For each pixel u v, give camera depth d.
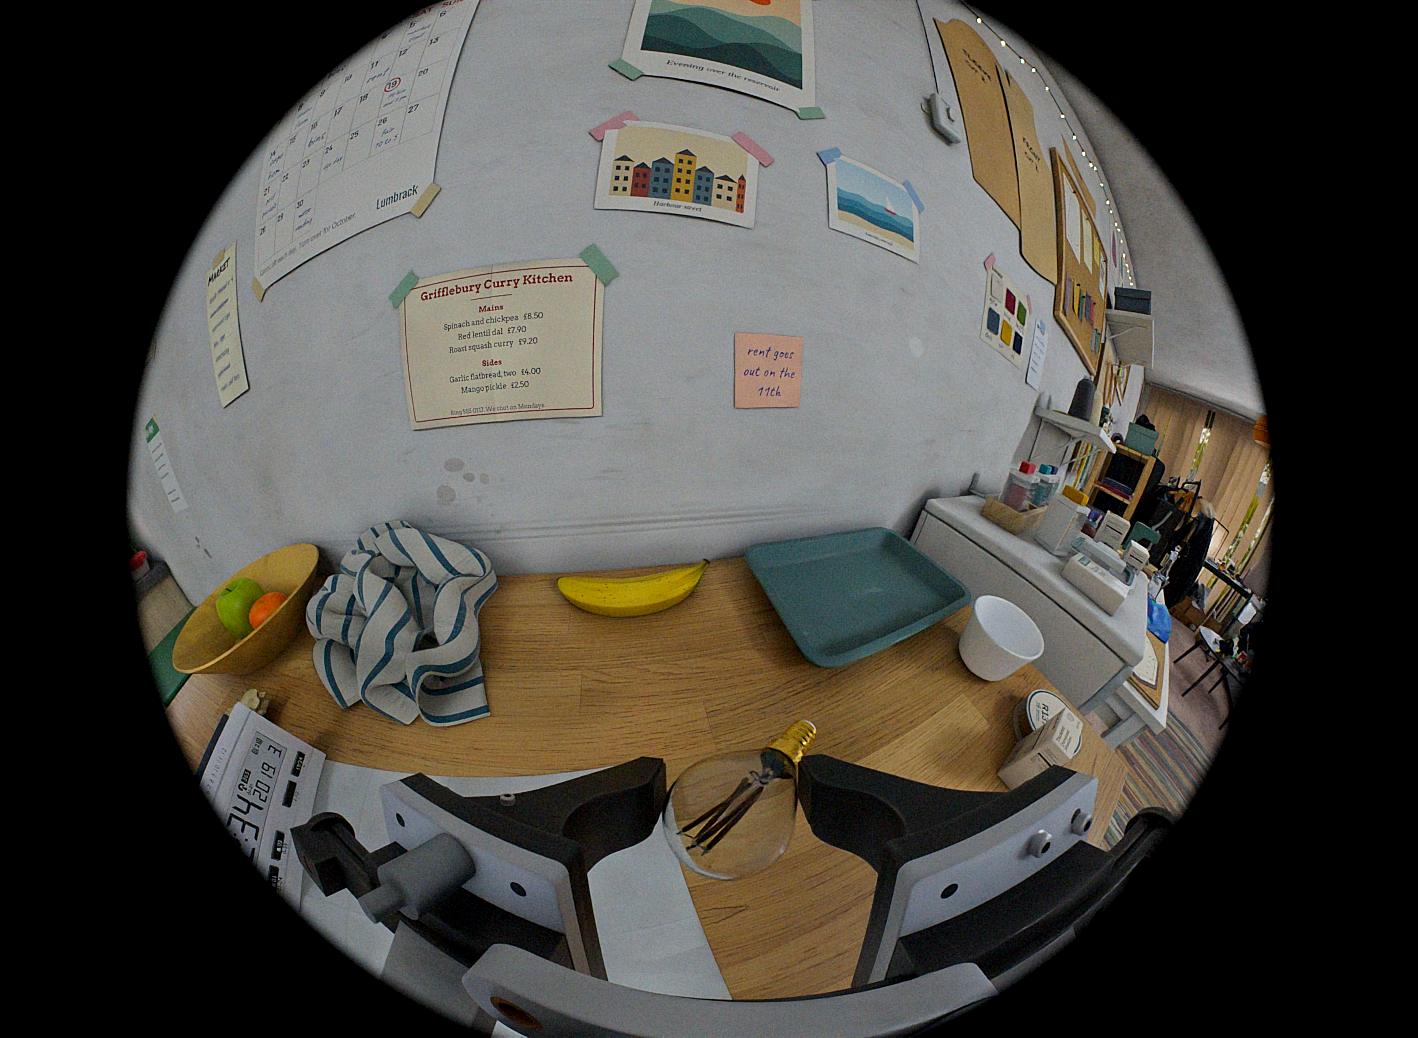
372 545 0.231
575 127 0.114
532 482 0.267
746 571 0.344
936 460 0.388
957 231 0.210
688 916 0.063
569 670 0.208
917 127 0.127
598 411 0.251
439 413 0.208
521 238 0.160
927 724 0.157
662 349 0.240
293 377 0.122
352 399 0.167
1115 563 0.152
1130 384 0.702
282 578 0.160
